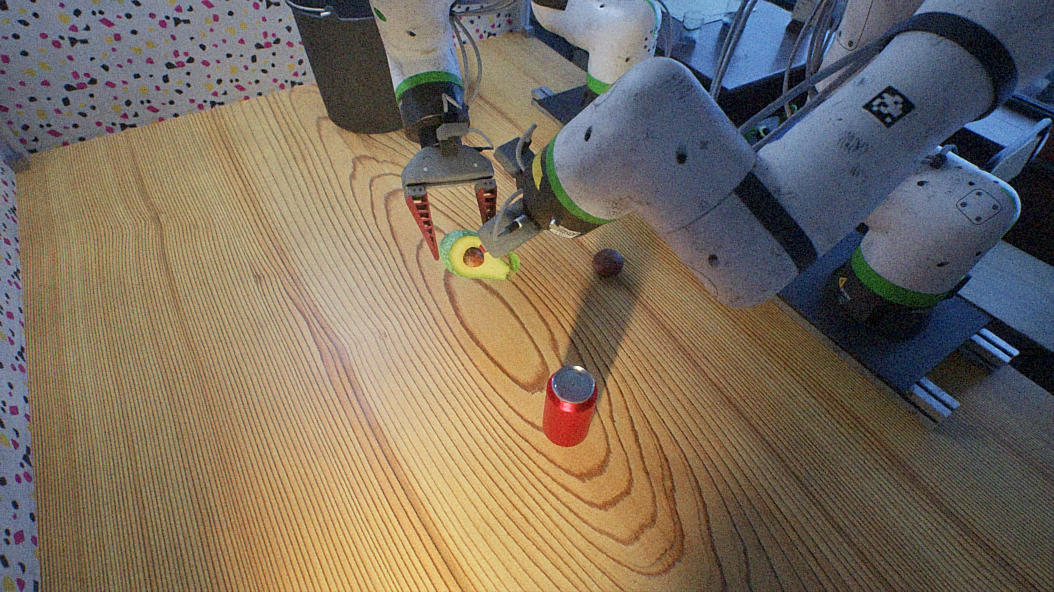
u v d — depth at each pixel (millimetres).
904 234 740
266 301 909
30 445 730
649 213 457
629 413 788
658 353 860
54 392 786
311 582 631
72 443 736
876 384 827
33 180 1103
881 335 836
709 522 689
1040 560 669
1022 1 393
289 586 628
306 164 1164
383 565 646
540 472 726
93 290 915
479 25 1549
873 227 790
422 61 773
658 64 412
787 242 432
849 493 719
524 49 1552
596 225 536
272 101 1329
